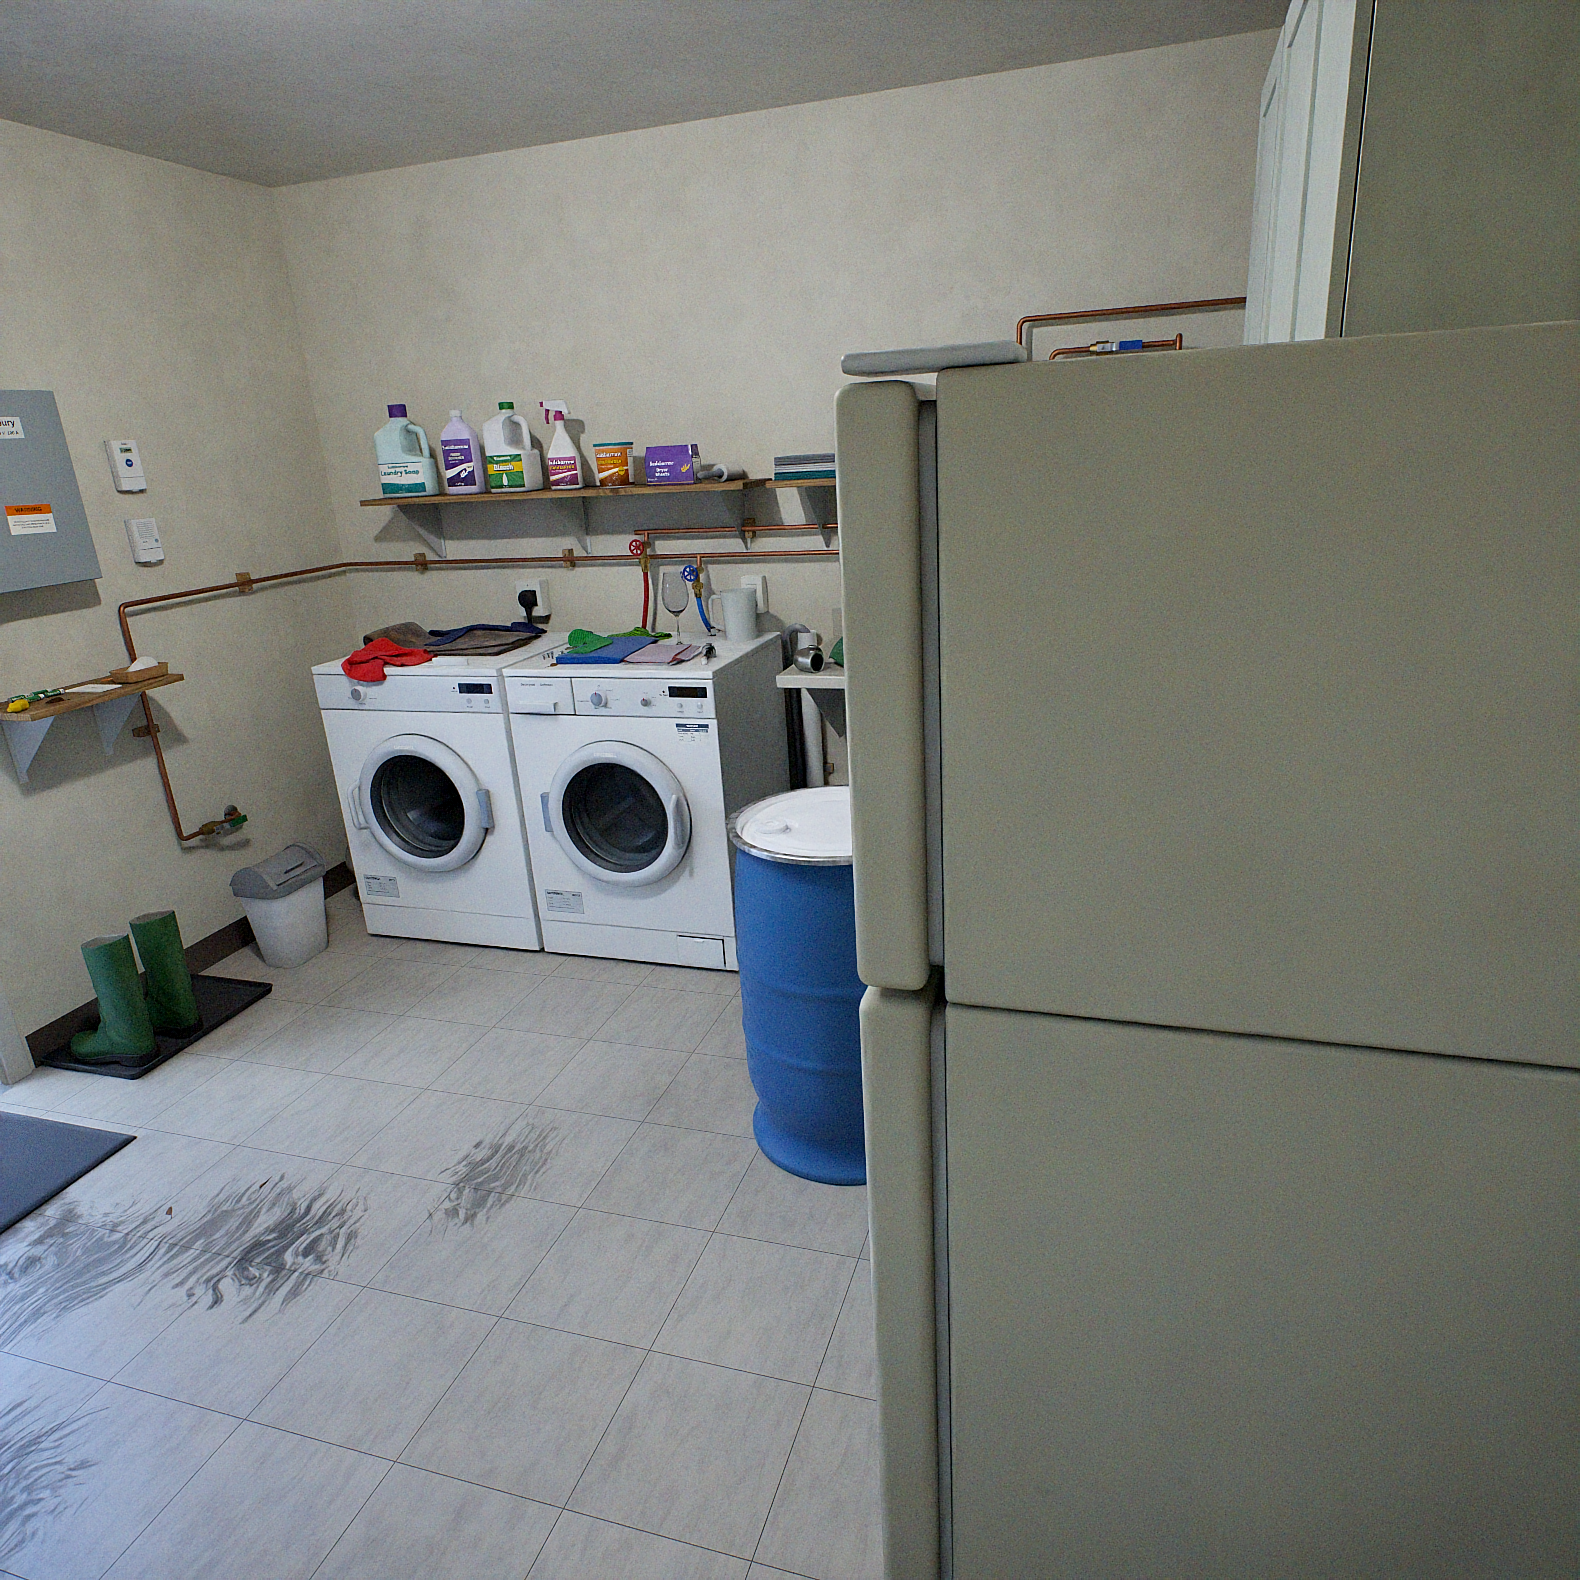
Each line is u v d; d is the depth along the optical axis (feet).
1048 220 9.494
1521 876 1.959
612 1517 5.236
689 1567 4.982
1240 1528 2.646
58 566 9.134
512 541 12.147
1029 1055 2.389
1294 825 2.051
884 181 9.788
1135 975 2.250
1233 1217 2.368
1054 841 2.207
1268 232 5.903
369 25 7.452
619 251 10.718
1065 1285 2.565
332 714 10.902
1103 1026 2.317
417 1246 7.117
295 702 12.292
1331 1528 2.563
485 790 10.556
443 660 10.440
